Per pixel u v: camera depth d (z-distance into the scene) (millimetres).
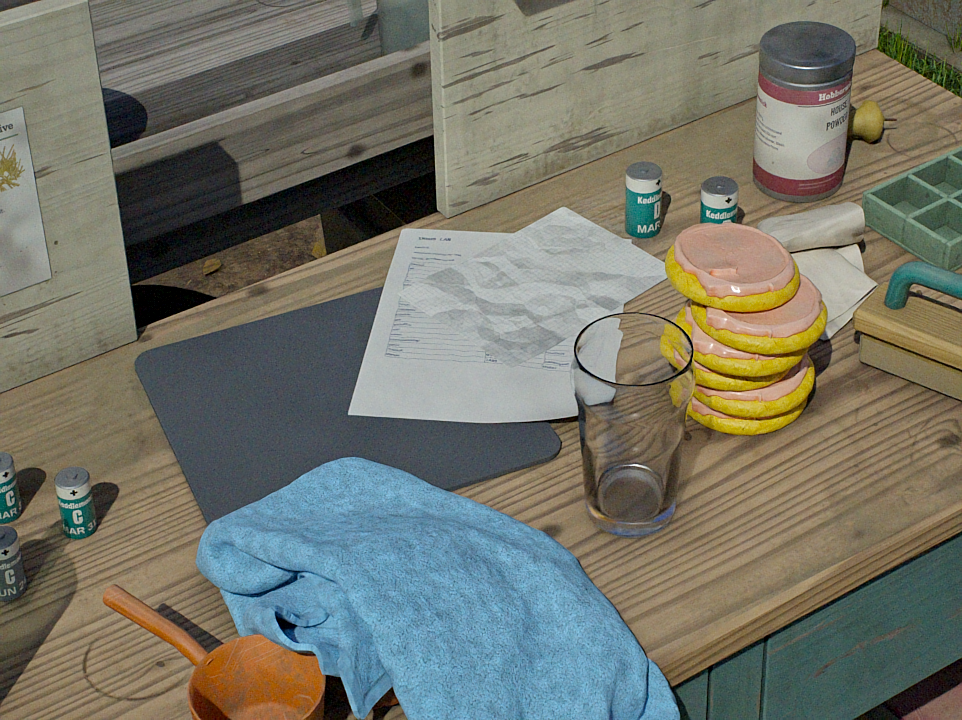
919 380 1671
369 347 1731
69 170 1642
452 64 1817
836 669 1586
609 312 1769
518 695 1381
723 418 1630
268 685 1395
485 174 1899
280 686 1394
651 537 1538
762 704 1555
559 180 1946
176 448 1631
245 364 1717
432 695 1352
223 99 2086
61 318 1701
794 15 2039
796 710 1580
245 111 1920
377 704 1396
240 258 3452
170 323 1776
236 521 1470
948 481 1582
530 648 1407
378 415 1656
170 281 3400
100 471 1618
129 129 2042
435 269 1824
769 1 2010
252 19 2224
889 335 1664
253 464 1612
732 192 1808
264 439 1637
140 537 1554
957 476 1586
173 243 1994
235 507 1571
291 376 1702
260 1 2257
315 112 1962
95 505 1586
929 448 1614
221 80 2118
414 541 1424
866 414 1650
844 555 1517
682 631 1458
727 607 1477
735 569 1508
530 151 1918
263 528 1468
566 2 1861
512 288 1802
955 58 3918
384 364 1711
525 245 1856
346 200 2093
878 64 2105
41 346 1703
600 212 1900
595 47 1906
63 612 1492
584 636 1414
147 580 1516
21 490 1603
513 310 1774
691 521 1552
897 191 1880
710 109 2032
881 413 1650
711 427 1638
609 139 1970
